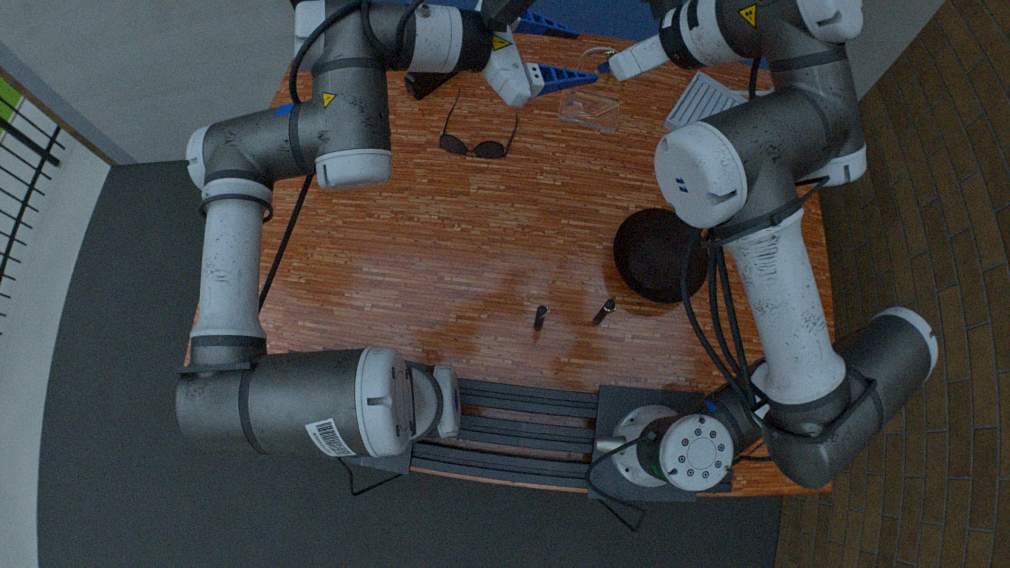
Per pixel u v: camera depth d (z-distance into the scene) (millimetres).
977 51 533
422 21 314
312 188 841
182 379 257
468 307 761
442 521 1330
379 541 1307
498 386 681
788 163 224
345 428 250
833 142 232
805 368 242
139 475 1348
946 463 626
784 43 229
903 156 854
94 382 1464
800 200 224
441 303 764
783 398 254
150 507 1310
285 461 1388
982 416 552
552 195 822
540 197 821
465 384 683
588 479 572
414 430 309
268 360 272
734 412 468
